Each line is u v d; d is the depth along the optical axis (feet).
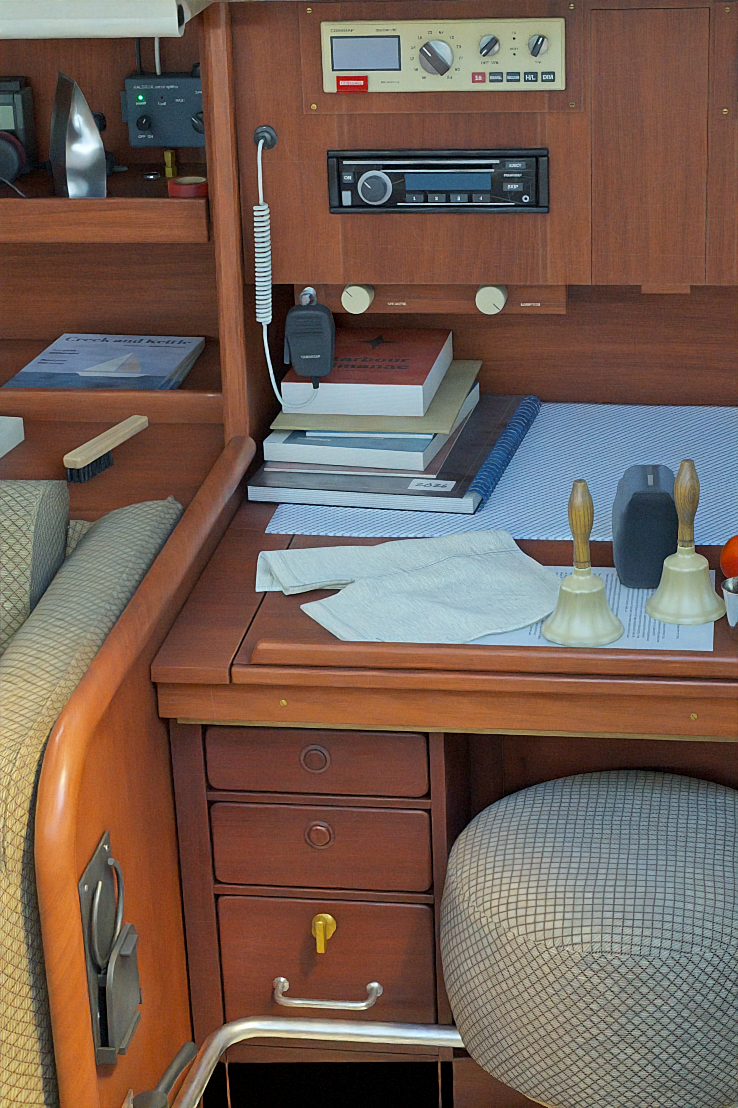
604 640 7.319
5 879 6.438
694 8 8.017
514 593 7.700
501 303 8.552
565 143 8.267
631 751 8.018
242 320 8.581
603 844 7.254
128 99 9.569
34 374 9.630
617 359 9.487
